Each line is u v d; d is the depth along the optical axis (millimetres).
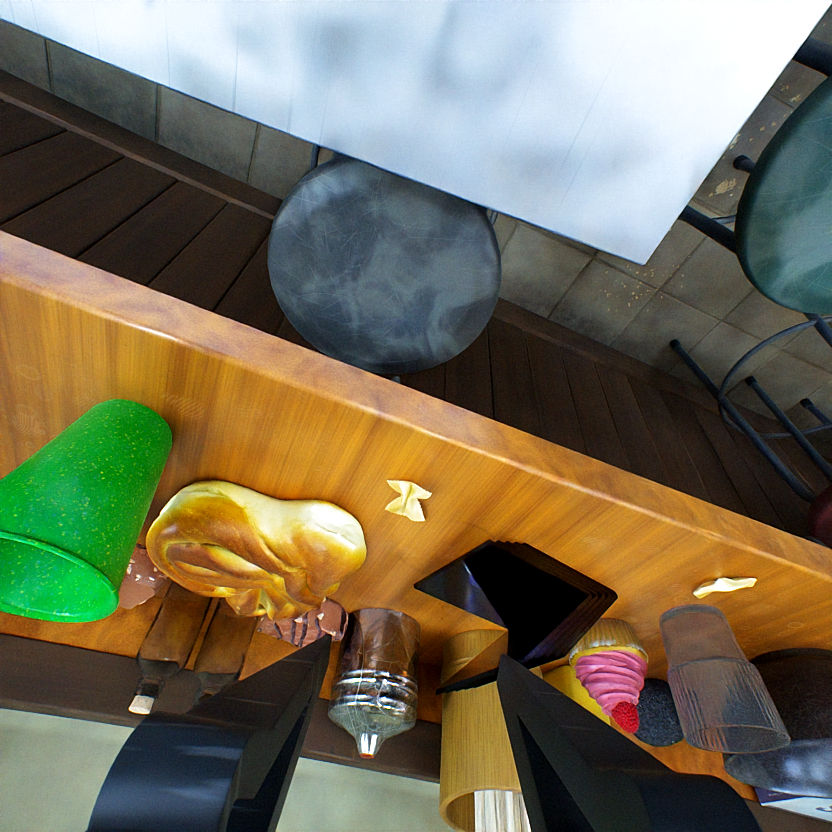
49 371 281
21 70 994
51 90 1013
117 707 401
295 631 435
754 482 1161
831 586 371
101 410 279
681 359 1337
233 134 1036
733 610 407
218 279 851
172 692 421
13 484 228
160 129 1041
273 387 277
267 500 334
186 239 892
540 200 341
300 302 610
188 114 1018
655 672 504
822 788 463
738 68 285
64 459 243
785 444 1393
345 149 328
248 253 941
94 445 256
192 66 303
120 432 269
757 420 1398
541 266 1184
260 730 89
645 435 1099
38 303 250
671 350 1317
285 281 594
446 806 397
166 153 1044
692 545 350
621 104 300
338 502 346
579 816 117
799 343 1275
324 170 513
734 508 1044
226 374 273
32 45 964
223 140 1045
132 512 254
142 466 270
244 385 278
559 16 275
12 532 206
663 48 281
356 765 449
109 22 293
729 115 300
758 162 499
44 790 371
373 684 402
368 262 565
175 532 315
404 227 535
